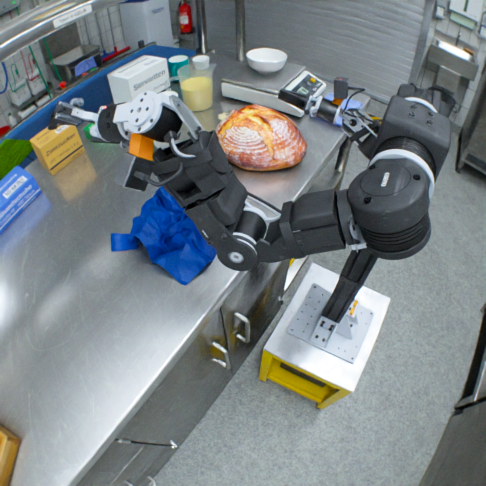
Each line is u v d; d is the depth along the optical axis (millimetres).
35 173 868
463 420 996
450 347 1389
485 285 1589
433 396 1247
